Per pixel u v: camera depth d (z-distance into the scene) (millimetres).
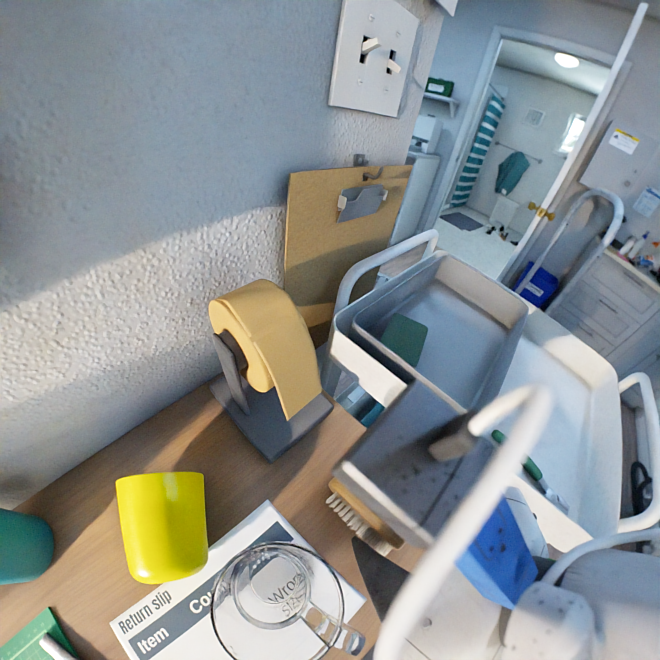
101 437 222
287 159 204
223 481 238
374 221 349
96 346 172
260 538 207
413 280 463
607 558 60
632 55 683
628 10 534
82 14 53
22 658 74
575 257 1662
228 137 155
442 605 97
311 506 235
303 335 197
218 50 108
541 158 2882
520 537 77
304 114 182
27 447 153
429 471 70
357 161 262
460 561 72
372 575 150
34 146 76
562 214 1589
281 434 263
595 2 625
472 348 439
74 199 108
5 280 97
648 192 1047
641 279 1091
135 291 176
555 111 2382
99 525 178
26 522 135
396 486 66
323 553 205
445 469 70
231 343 191
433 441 73
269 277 288
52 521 164
